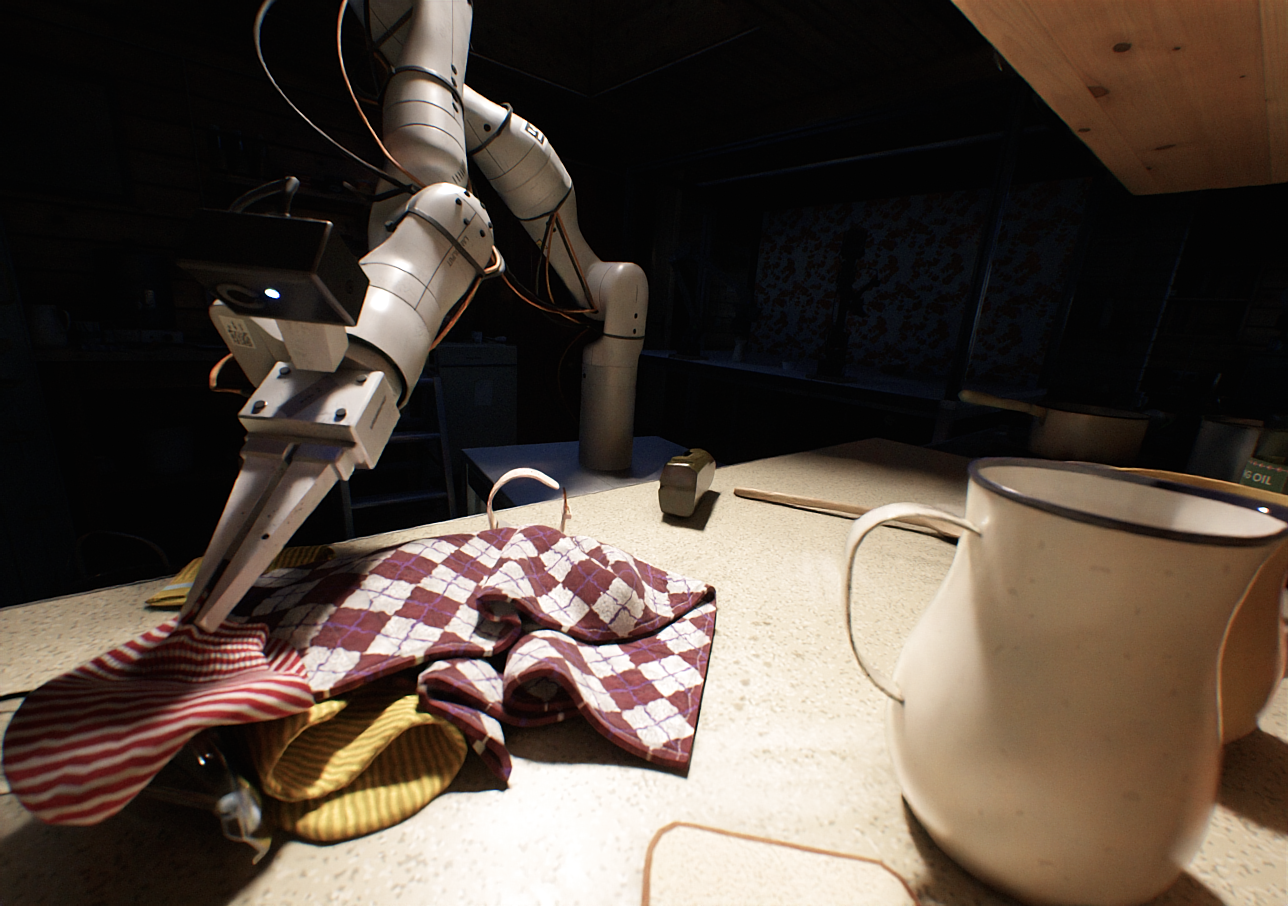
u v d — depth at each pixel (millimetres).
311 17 2176
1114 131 512
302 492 285
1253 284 4119
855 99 2410
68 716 196
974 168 3497
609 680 309
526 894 200
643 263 4065
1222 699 266
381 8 527
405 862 208
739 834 214
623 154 3602
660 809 238
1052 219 2524
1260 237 3883
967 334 1801
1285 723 322
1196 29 340
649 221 3921
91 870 198
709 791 249
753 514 606
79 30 2261
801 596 432
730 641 365
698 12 2181
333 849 211
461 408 3064
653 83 2576
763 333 3806
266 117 2705
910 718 223
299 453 298
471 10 558
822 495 690
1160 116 472
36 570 1501
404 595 315
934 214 2895
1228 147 532
